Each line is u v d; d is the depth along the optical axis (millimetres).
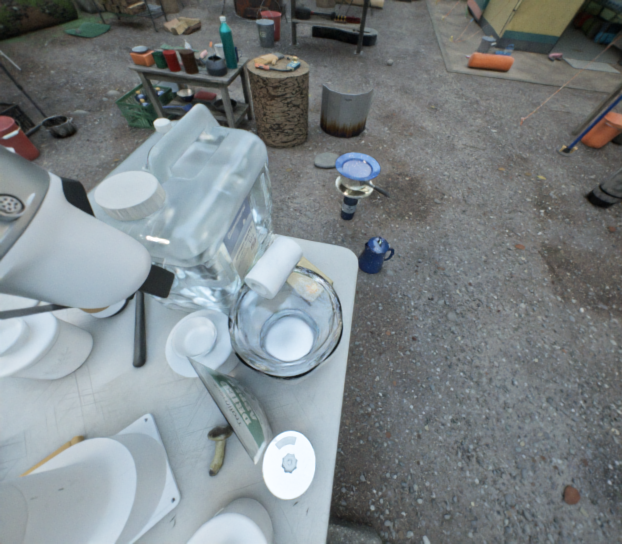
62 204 109
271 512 309
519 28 3742
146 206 230
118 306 428
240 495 317
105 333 420
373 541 770
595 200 1860
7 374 306
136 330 406
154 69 1723
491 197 1869
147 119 2089
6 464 321
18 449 330
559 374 1170
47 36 3219
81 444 278
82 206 144
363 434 995
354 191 1434
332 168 1964
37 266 103
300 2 4953
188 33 3521
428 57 3553
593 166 2189
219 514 266
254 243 384
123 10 3394
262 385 389
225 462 334
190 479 323
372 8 5022
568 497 918
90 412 357
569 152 2268
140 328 410
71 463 266
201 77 1693
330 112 2079
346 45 3659
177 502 306
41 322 339
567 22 3599
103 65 2821
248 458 338
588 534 868
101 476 252
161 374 390
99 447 278
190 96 2080
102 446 278
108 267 124
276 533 299
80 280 118
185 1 4563
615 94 2159
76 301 128
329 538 767
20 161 103
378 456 959
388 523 855
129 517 250
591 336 1282
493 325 1288
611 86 3283
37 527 182
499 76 3263
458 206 1794
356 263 530
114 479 261
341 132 2180
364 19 3146
